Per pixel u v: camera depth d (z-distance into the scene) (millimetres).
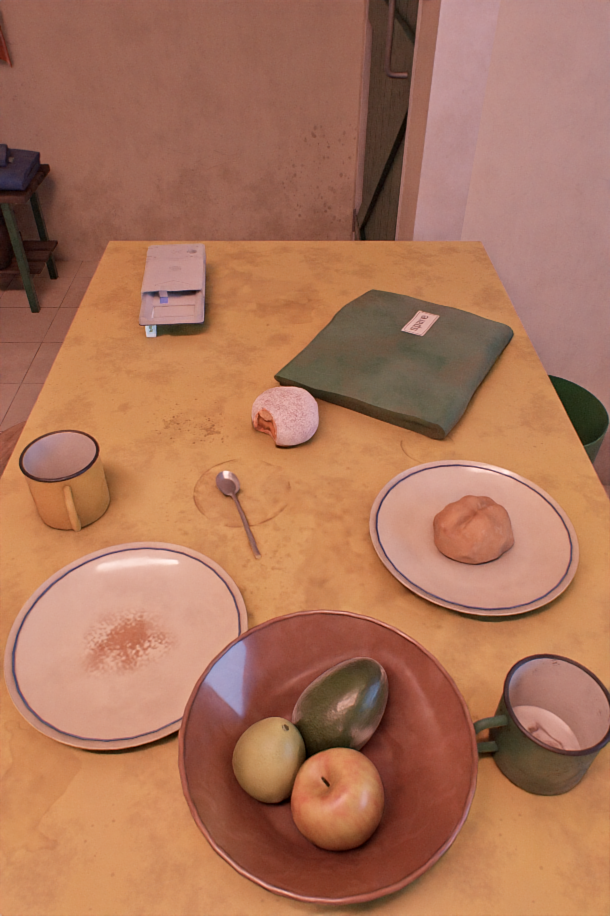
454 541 732
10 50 2406
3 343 2439
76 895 511
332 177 2717
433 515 800
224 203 2778
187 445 898
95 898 510
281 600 714
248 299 1191
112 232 2852
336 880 475
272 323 1132
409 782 557
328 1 2325
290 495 830
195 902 509
